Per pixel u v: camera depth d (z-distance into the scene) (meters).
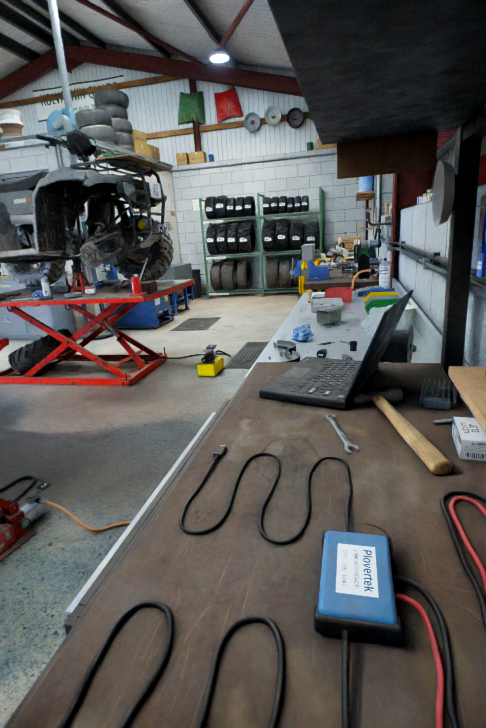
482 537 0.523
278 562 0.506
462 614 0.423
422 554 0.503
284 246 8.462
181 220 9.366
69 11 7.450
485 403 0.640
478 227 1.071
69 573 1.769
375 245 3.724
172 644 0.414
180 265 8.227
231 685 0.372
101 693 0.373
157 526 0.584
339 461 0.713
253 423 0.877
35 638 1.486
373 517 0.572
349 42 0.473
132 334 6.164
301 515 0.586
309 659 0.390
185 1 5.721
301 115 8.277
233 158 8.926
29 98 9.500
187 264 8.610
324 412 0.905
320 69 0.547
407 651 0.391
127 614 0.445
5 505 1.947
